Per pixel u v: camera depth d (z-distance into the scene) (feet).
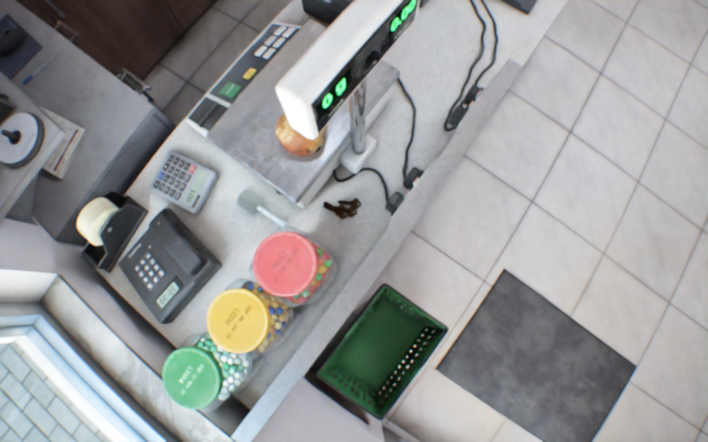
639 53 6.419
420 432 5.342
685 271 5.652
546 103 6.243
